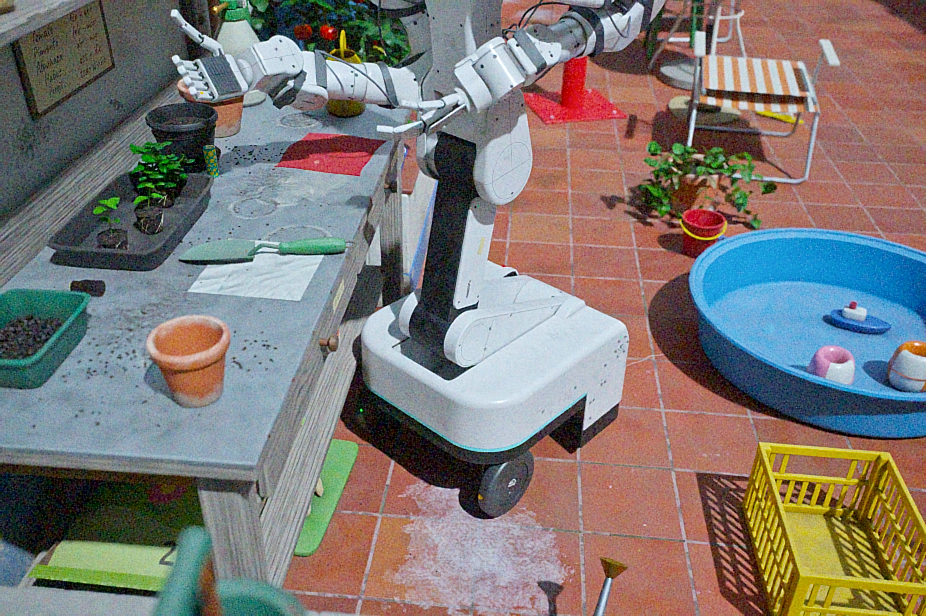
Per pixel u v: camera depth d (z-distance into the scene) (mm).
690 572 1991
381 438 2363
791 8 6672
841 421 2369
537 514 2132
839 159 4114
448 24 1658
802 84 3926
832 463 2311
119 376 1245
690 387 2582
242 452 1112
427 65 1811
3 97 1508
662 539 2073
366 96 1801
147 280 1474
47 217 1567
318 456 1891
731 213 3601
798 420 2462
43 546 1732
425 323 1994
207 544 573
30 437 1131
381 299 2914
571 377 2071
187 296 1433
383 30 2819
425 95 1808
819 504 2182
